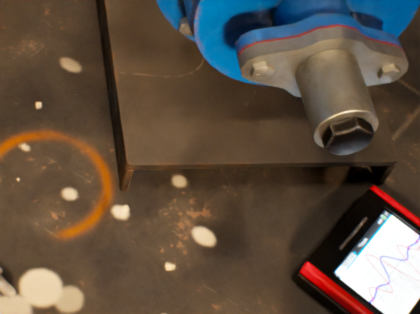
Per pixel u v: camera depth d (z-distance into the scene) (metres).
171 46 0.565
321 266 0.505
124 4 0.578
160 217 0.521
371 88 0.583
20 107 0.546
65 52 0.581
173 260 0.505
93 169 0.530
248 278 0.509
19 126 0.537
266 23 0.465
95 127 0.550
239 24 0.462
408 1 0.469
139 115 0.525
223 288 0.502
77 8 0.607
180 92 0.543
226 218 0.531
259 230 0.531
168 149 0.515
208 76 0.556
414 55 0.656
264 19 0.462
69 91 0.562
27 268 0.482
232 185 0.547
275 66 0.433
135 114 0.525
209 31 0.463
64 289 0.479
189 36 0.524
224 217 0.531
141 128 0.520
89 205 0.515
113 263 0.495
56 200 0.512
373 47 0.437
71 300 0.476
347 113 0.408
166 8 0.500
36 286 0.476
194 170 0.547
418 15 0.685
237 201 0.540
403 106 0.622
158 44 0.563
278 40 0.428
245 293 0.503
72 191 0.518
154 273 0.498
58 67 0.572
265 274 0.514
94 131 0.548
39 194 0.511
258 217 0.537
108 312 0.477
